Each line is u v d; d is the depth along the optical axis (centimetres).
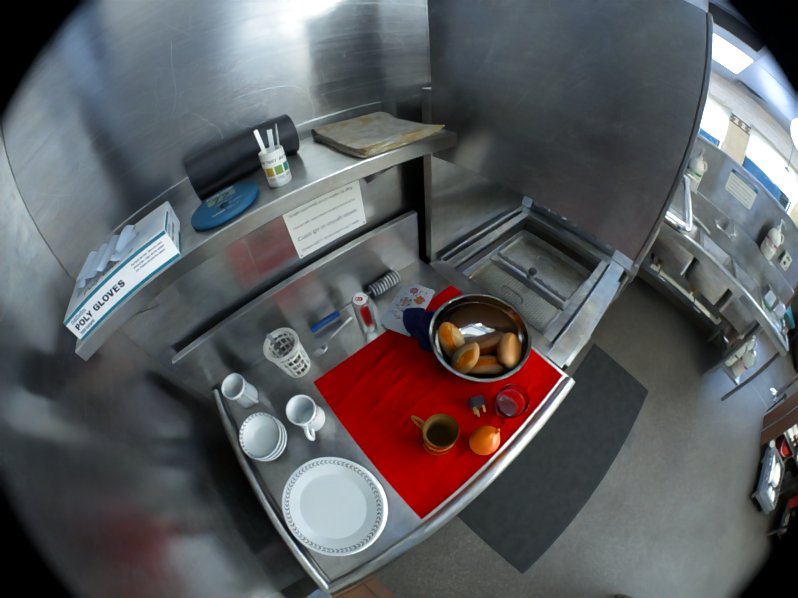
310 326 90.7
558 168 46.1
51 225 20.2
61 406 16.1
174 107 31.0
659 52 15.0
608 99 28.8
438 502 55.9
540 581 81.9
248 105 41.9
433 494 57.3
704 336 156.9
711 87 110.9
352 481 56.0
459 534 108.2
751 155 109.8
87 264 22.9
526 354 66.5
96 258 23.4
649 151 28.5
